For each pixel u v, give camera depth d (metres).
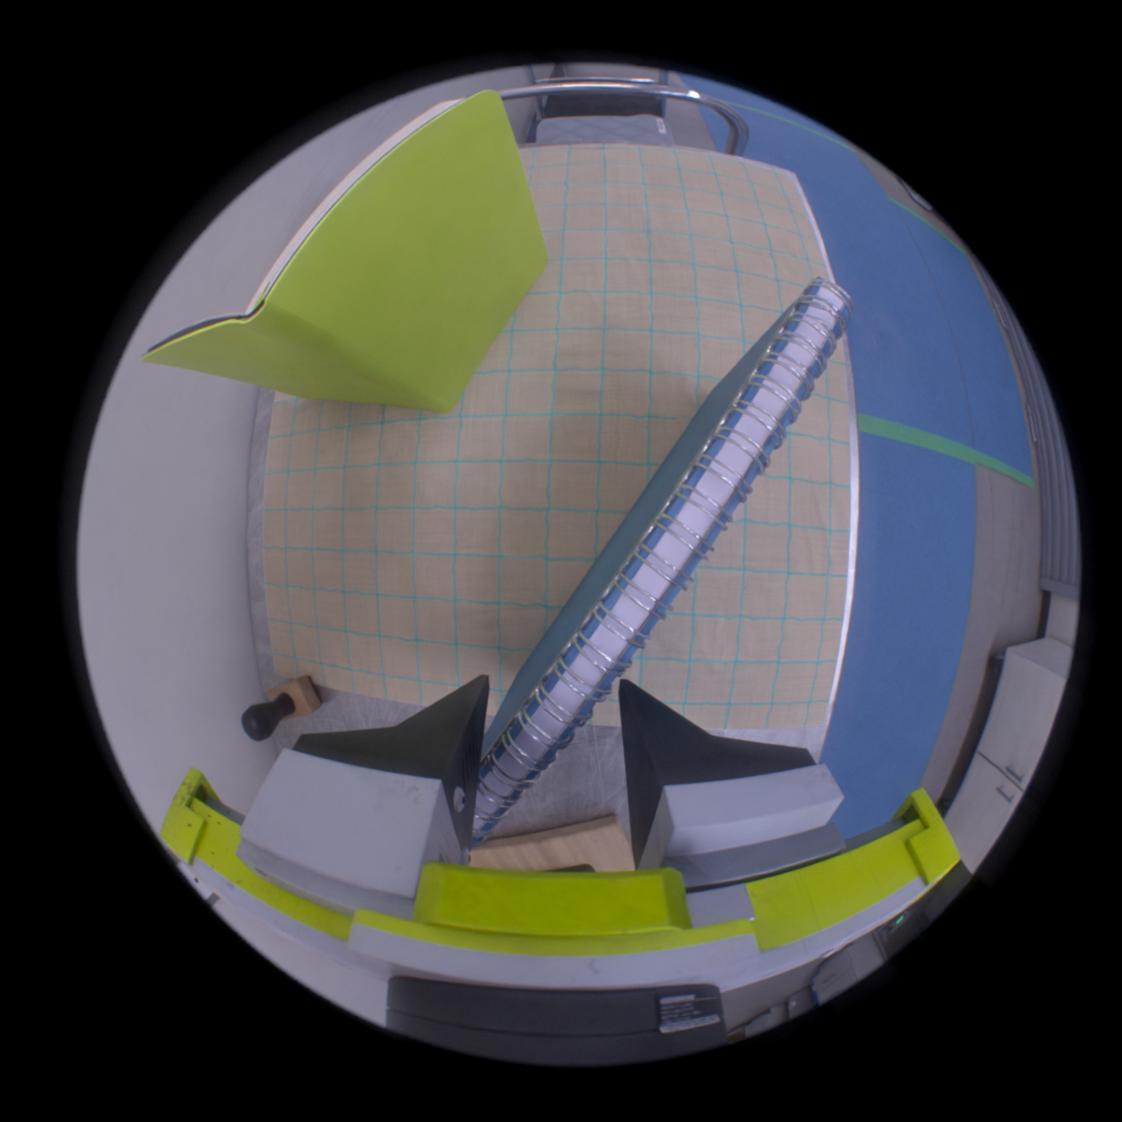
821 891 0.053
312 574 0.274
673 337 0.240
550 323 0.245
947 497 0.976
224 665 0.249
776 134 0.819
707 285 0.234
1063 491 0.676
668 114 0.862
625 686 0.129
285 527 0.273
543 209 0.234
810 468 0.243
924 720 1.056
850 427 0.238
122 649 0.129
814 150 0.810
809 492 0.244
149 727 0.143
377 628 0.274
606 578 0.136
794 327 0.094
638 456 0.250
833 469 0.241
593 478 0.254
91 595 0.095
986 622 1.001
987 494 0.955
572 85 0.181
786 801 0.068
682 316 0.238
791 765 0.080
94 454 0.084
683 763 0.083
